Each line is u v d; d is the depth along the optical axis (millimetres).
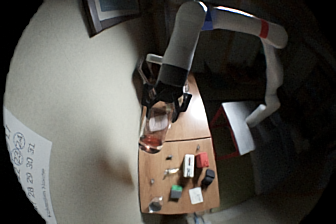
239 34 1235
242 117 660
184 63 203
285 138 969
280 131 1071
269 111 408
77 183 96
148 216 374
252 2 528
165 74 213
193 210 310
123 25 316
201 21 155
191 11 139
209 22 169
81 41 125
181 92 261
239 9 755
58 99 95
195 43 196
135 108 554
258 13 686
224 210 663
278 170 732
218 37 1298
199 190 374
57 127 90
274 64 227
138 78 620
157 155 491
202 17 148
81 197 84
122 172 305
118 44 317
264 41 195
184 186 394
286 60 1328
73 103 139
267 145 1011
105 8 141
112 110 313
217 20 161
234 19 142
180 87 253
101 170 195
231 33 1218
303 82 951
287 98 1701
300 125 1108
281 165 759
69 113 126
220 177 965
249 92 1766
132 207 269
